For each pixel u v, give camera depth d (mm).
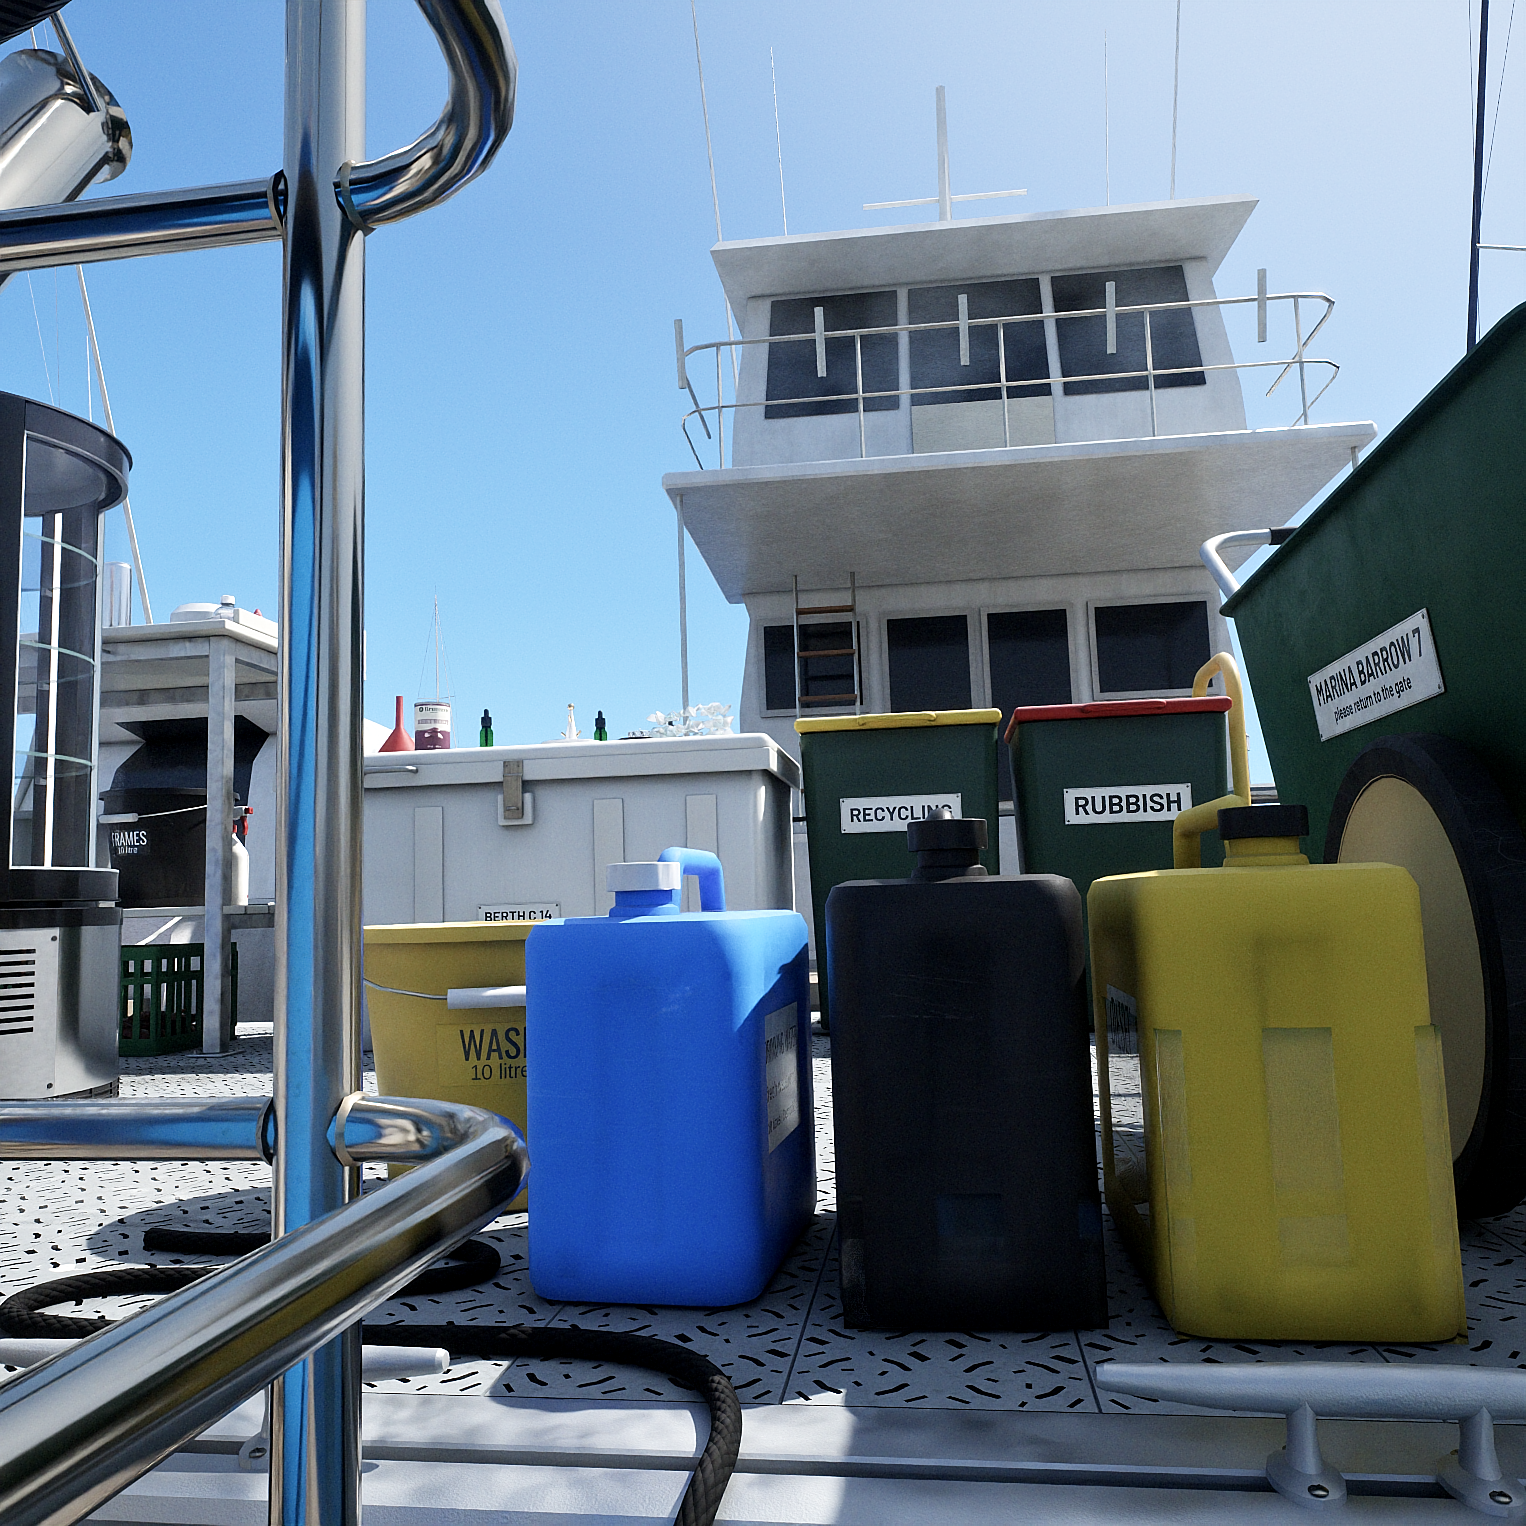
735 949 844
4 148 536
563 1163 845
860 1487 567
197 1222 1104
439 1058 1098
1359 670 1226
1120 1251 925
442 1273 879
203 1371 163
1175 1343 738
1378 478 1106
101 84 586
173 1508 585
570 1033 853
